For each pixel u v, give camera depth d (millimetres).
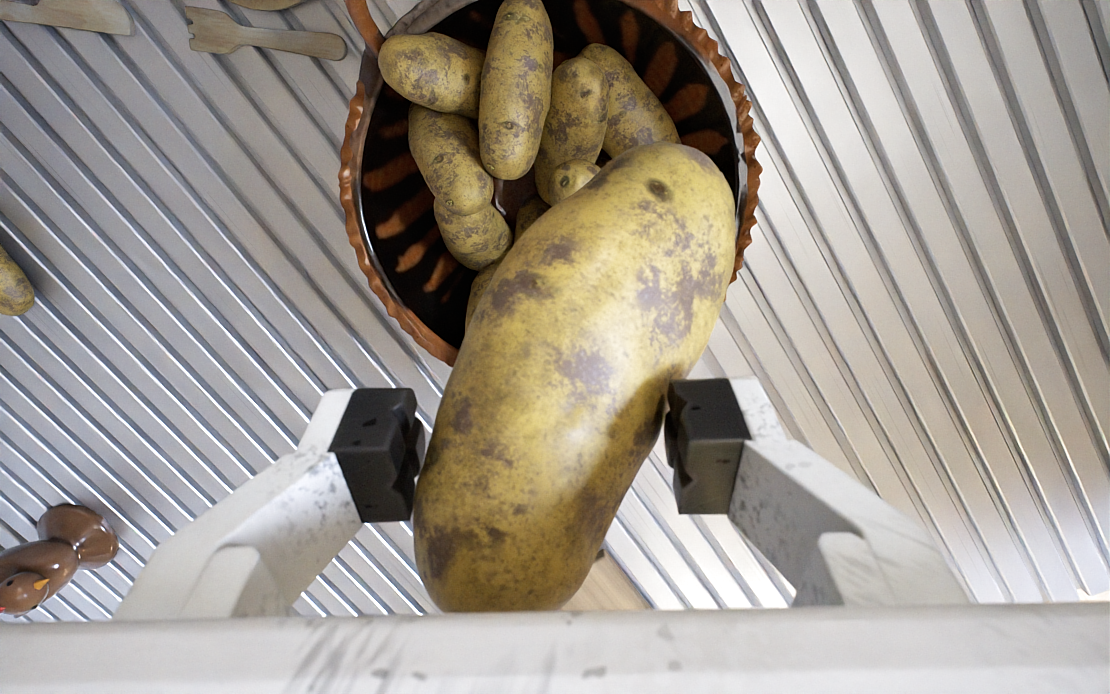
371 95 336
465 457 87
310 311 504
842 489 75
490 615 56
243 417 547
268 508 77
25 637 56
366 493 92
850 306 490
